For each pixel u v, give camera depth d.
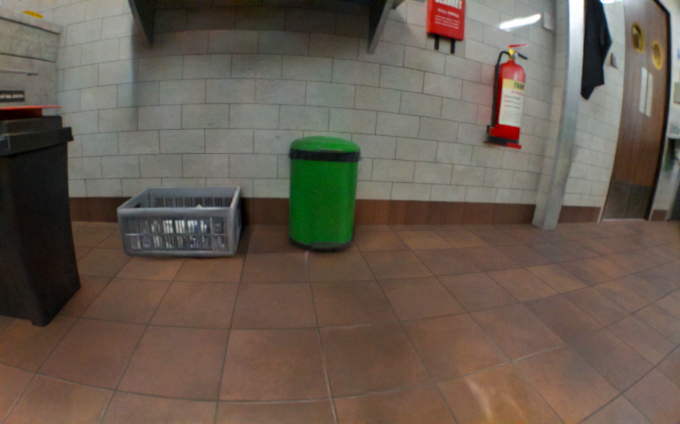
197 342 0.550
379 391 0.478
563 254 1.112
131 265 0.800
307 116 1.146
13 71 0.568
